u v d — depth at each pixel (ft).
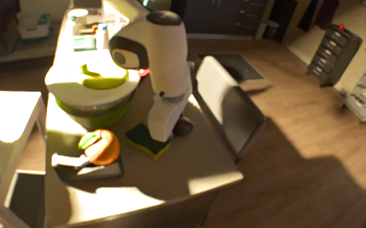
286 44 12.218
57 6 8.024
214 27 9.970
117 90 1.707
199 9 9.018
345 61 8.447
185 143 2.046
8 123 1.933
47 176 1.493
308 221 4.193
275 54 10.948
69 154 1.691
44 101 5.365
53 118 1.932
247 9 9.896
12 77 5.804
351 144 6.555
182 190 1.675
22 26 6.545
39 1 7.509
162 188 1.655
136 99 2.375
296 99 7.933
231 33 10.587
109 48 1.450
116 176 1.608
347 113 8.086
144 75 2.406
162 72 1.484
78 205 1.397
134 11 1.624
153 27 1.264
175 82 1.539
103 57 2.037
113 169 1.540
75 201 1.413
